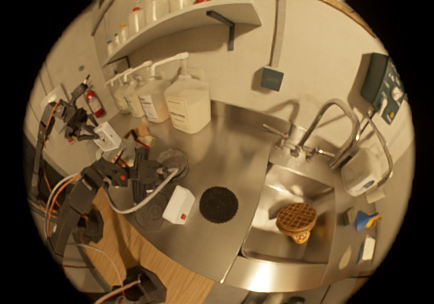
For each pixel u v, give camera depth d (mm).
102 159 136
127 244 266
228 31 246
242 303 351
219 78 427
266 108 442
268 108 437
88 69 430
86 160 852
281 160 401
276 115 442
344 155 124
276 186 492
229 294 462
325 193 343
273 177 451
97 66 532
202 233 249
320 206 348
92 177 107
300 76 269
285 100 372
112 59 308
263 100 421
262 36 221
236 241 235
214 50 329
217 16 137
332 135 339
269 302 248
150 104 451
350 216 177
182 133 493
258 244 339
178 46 346
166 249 209
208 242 233
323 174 349
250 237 362
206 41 303
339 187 297
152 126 536
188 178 355
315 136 384
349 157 315
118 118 641
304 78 266
